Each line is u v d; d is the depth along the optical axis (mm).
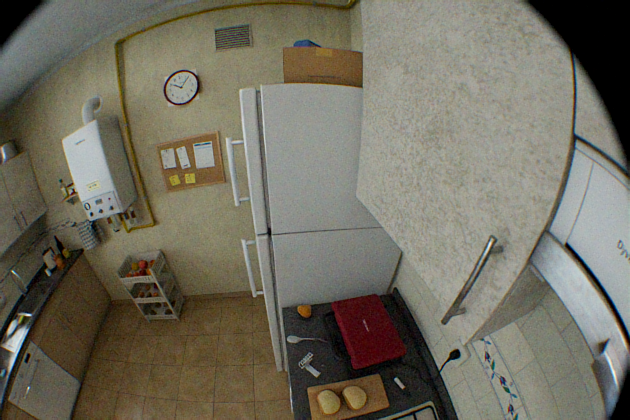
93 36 486
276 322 1195
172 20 652
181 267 2026
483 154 196
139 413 1319
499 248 194
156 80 957
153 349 1829
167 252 1894
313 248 890
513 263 178
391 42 280
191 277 2121
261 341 1926
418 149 346
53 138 927
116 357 1711
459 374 574
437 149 293
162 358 1761
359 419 649
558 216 102
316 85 498
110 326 2004
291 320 1022
